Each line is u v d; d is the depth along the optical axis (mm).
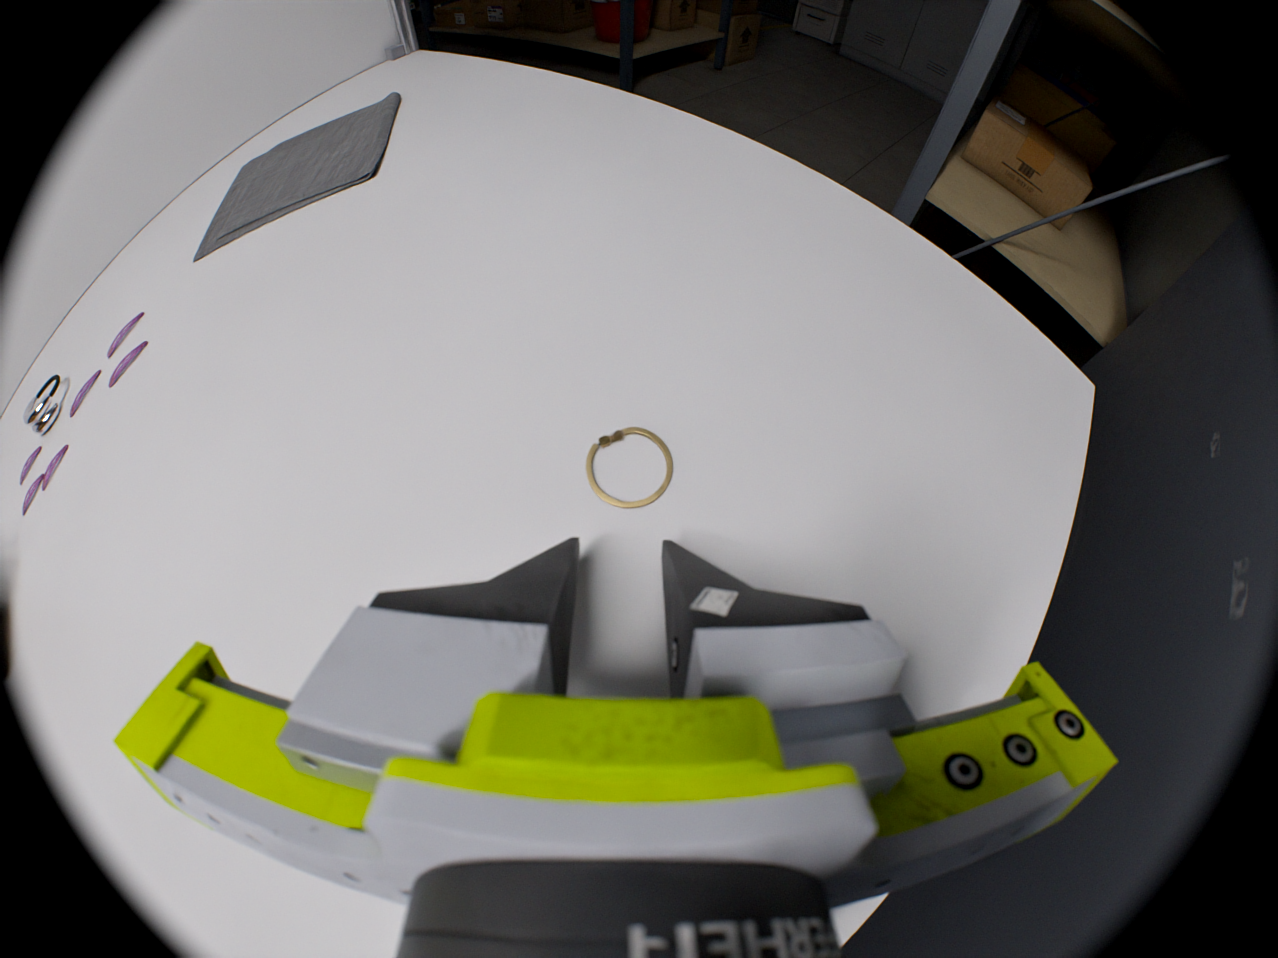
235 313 205
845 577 160
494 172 248
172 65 173
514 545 161
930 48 1722
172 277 225
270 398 182
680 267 215
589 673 145
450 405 182
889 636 74
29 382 191
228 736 50
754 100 1656
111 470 162
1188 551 157
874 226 240
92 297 229
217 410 179
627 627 152
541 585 96
